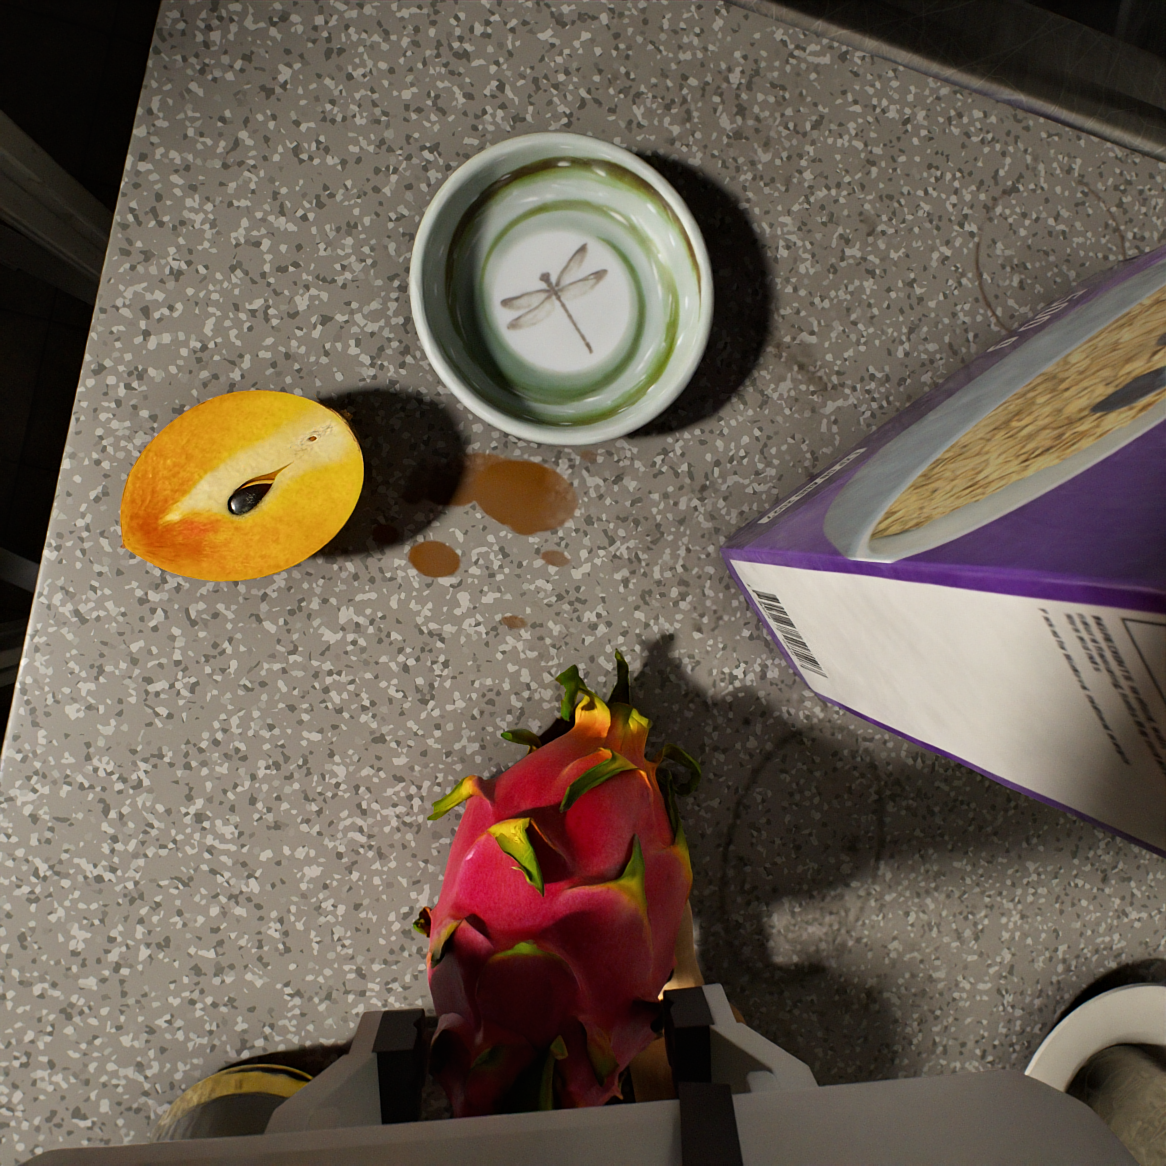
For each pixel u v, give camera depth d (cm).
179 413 24.5
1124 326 20.8
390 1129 14.0
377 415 25.5
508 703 26.7
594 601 27.0
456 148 25.5
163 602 24.7
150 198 24.1
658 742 27.6
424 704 26.2
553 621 26.8
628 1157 13.1
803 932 28.9
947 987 30.0
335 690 25.7
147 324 24.2
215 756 25.2
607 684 27.2
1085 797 15.0
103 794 24.6
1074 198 29.4
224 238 24.5
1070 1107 13.7
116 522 24.3
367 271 25.2
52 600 24.1
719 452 27.5
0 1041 24.5
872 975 29.5
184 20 24.0
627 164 24.1
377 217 25.2
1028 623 13.2
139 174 24.0
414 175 25.3
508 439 26.2
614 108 26.3
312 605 25.4
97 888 24.7
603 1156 13.1
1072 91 28.7
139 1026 25.1
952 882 29.8
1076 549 12.2
